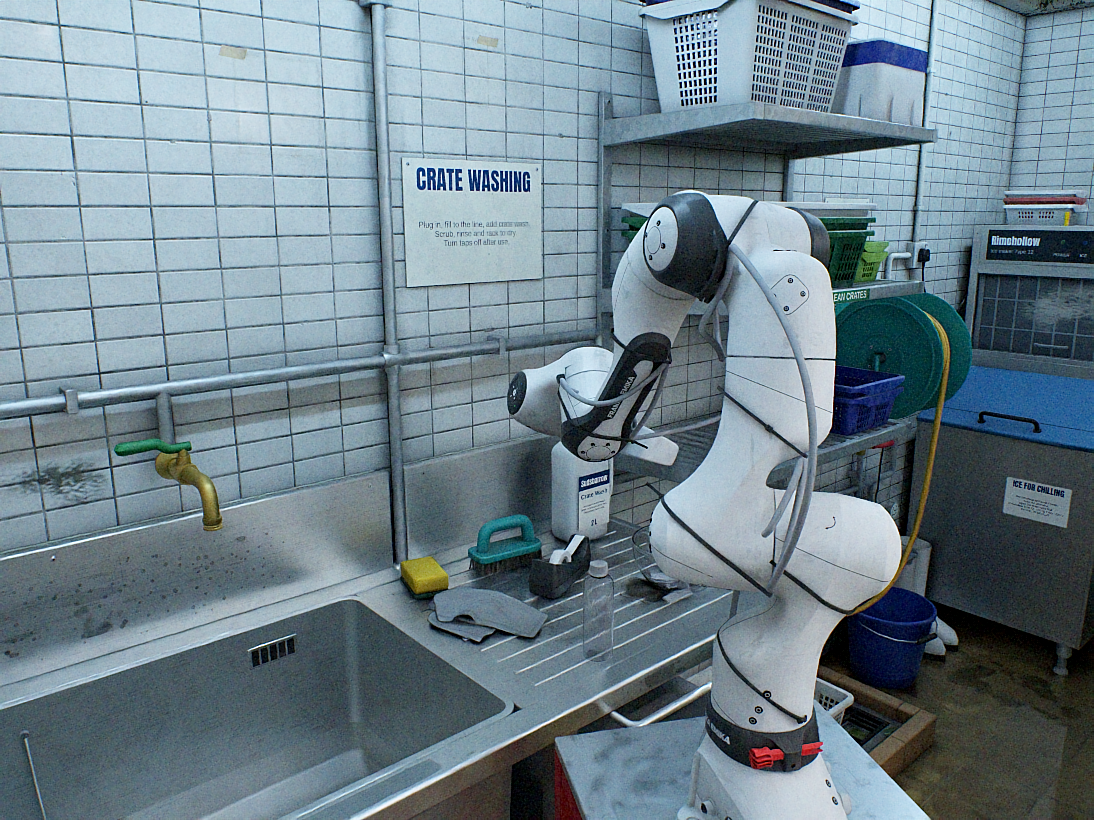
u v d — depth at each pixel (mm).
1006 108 3230
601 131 1846
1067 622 2745
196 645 1355
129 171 1251
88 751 1261
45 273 1200
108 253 1251
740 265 860
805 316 816
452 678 1300
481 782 1157
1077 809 2174
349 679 1549
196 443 1385
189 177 1309
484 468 1772
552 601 1517
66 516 1271
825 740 1085
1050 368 2964
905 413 2429
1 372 1184
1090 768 2337
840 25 1791
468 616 1447
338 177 1472
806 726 883
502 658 1315
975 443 2892
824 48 1775
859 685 2600
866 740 2399
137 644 1353
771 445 824
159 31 1245
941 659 2910
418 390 1657
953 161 3005
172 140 1283
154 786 1335
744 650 869
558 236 1830
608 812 955
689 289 892
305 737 1506
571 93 1788
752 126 1844
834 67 1825
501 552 1625
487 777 1089
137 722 1304
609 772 1025
